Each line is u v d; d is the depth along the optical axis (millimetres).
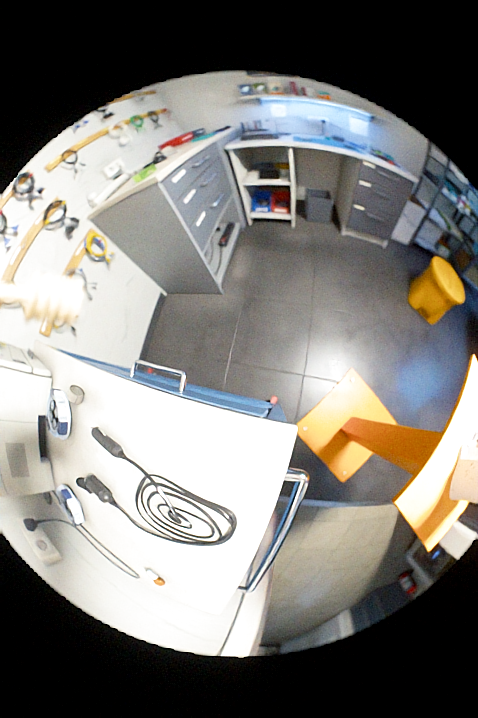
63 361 271
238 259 1238
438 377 762
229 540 149
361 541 650
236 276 1208
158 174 334
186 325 1211
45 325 450
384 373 886
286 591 615
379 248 1024
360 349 947
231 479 166
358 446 835
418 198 522
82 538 185
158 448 189
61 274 468
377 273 998
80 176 251
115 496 188
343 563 615
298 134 496
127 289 924
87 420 223
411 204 544
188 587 130
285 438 165
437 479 127
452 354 740
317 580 604
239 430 175
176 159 355
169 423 191
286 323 1071
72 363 258
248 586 164
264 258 1195
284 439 165
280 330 1071
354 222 916
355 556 611
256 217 1204
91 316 722
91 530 185
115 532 176
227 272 1232
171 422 191
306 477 205
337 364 964
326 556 681
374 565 502
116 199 399
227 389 1069
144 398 204
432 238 704
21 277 261
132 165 479
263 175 857
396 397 839
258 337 1090
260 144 494
